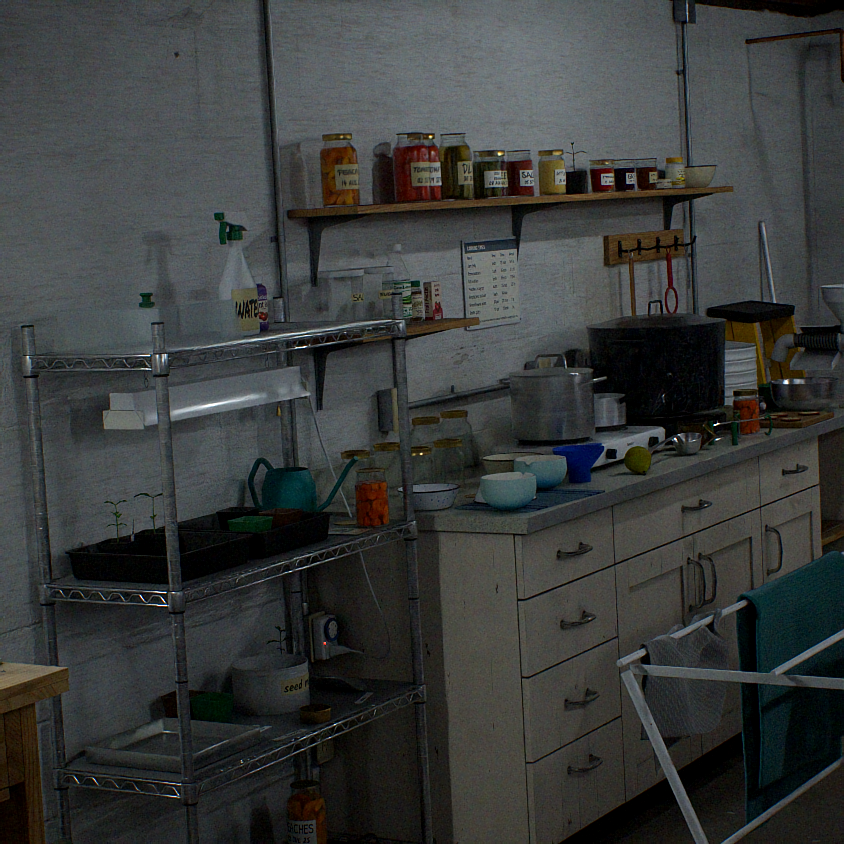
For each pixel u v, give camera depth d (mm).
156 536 4406
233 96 4910
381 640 5087
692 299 7136
